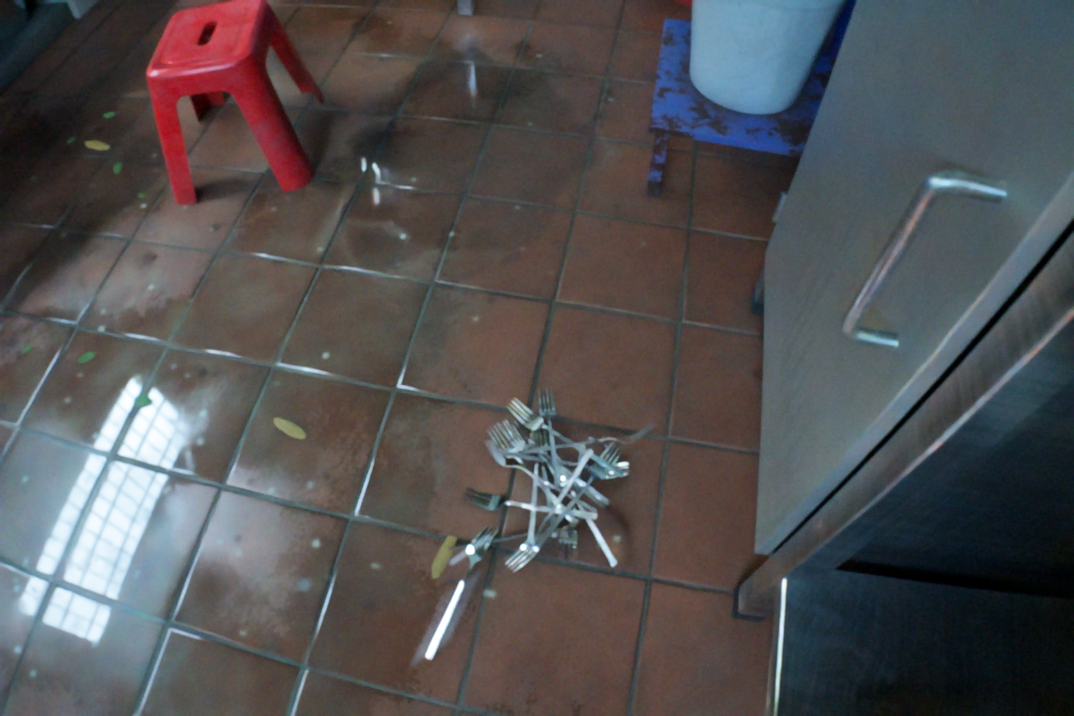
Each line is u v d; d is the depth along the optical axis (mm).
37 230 1180
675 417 959
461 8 1504
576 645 796
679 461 924
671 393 983
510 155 1252
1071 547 545
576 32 1476
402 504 894
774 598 655
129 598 817
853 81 592
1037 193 274
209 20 1089
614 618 813
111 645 784
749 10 901
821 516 560
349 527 879
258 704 755
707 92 1082
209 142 1297
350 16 1535
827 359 571
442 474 916
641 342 1028
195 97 1296
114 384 995
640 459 927
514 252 1124
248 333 1043
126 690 754
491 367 1005
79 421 960
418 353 1020
